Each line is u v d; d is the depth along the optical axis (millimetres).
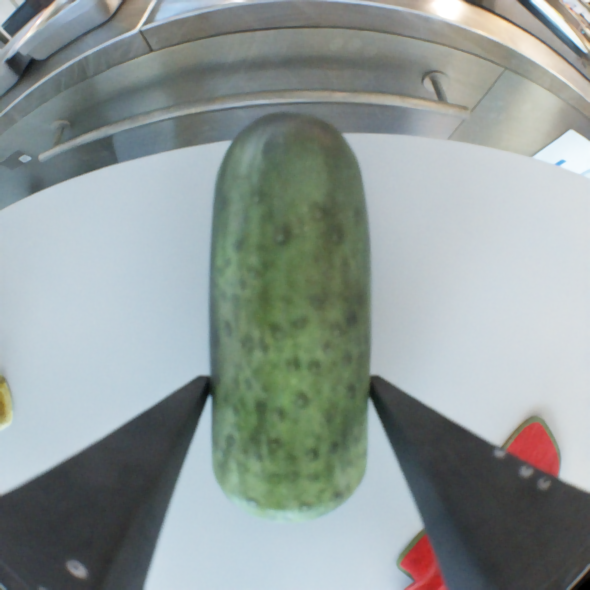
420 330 115
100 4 135
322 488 64
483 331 113
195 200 124
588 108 153
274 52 229
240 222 74
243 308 71
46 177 400
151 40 183
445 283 116
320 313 69
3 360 125
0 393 115
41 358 123
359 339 75
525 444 102
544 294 112
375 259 118
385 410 73
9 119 196
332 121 363
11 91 177
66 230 128
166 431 58
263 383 67
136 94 262
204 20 173
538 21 146
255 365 68
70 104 236
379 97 240
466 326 114
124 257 124
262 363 68
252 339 69
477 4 148
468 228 117
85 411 119
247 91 293
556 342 109
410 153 121
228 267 75
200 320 120
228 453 71
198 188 125
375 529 106
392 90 282
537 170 117
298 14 176
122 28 165
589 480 85
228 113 336
